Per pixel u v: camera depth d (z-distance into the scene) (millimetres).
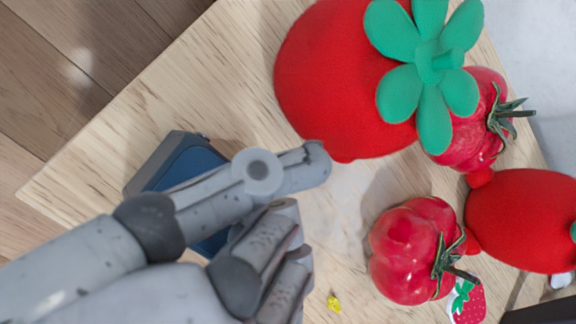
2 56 546
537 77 410
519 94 445
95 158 193
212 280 81
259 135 242
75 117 604
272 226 110
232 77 228
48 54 575
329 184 279
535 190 306
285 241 108
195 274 79
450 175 358
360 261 306
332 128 177
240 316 81
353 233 298
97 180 194
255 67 235
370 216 306
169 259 90
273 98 245
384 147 181
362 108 163
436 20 158
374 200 306
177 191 102
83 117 610
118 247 80
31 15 558
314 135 193
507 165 411
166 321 70
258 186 102
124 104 197
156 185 162
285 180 108
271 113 245
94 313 68
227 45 223
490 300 426
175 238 89
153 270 79
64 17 580
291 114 199
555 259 296
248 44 231
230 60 226
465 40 167
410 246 258
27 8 555
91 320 67
